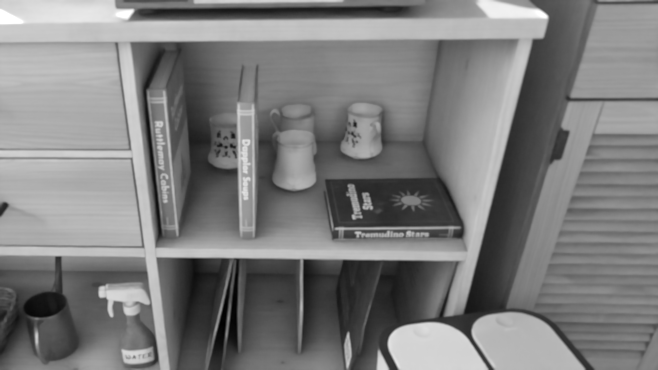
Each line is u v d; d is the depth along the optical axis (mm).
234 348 1395
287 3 818
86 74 897
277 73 1298
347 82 1301
